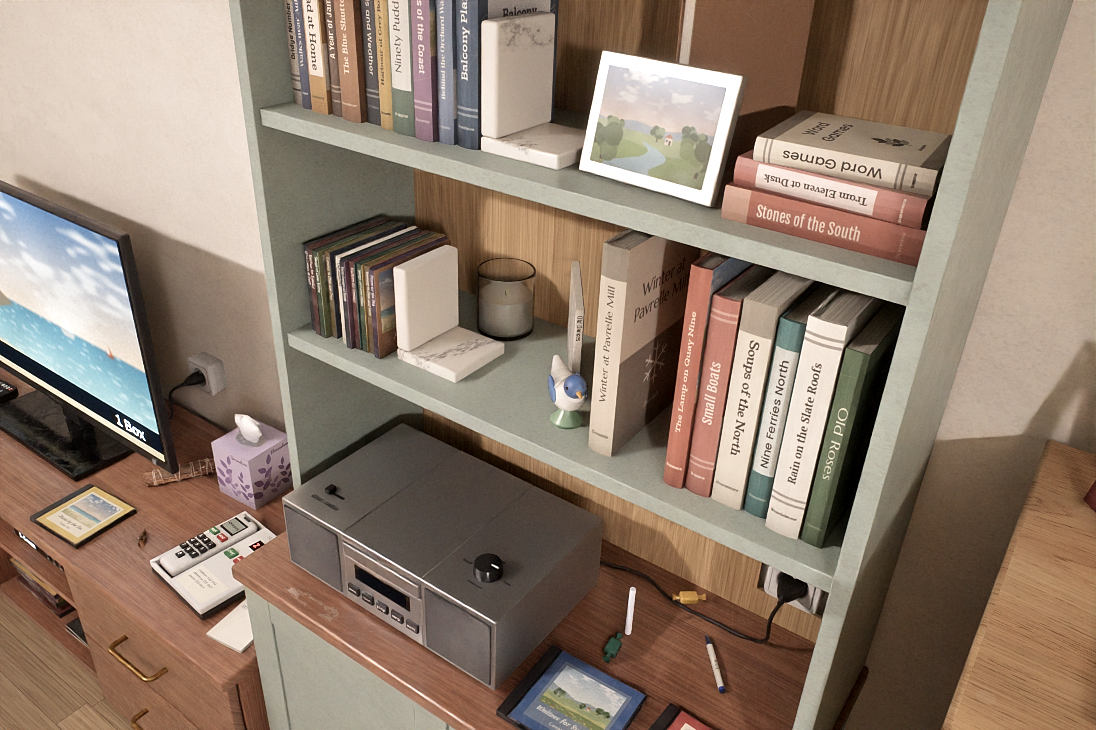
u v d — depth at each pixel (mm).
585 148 848
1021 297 879
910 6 815
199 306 1821
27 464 1797
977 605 1041
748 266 866
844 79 875
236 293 1719
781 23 832
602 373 912
